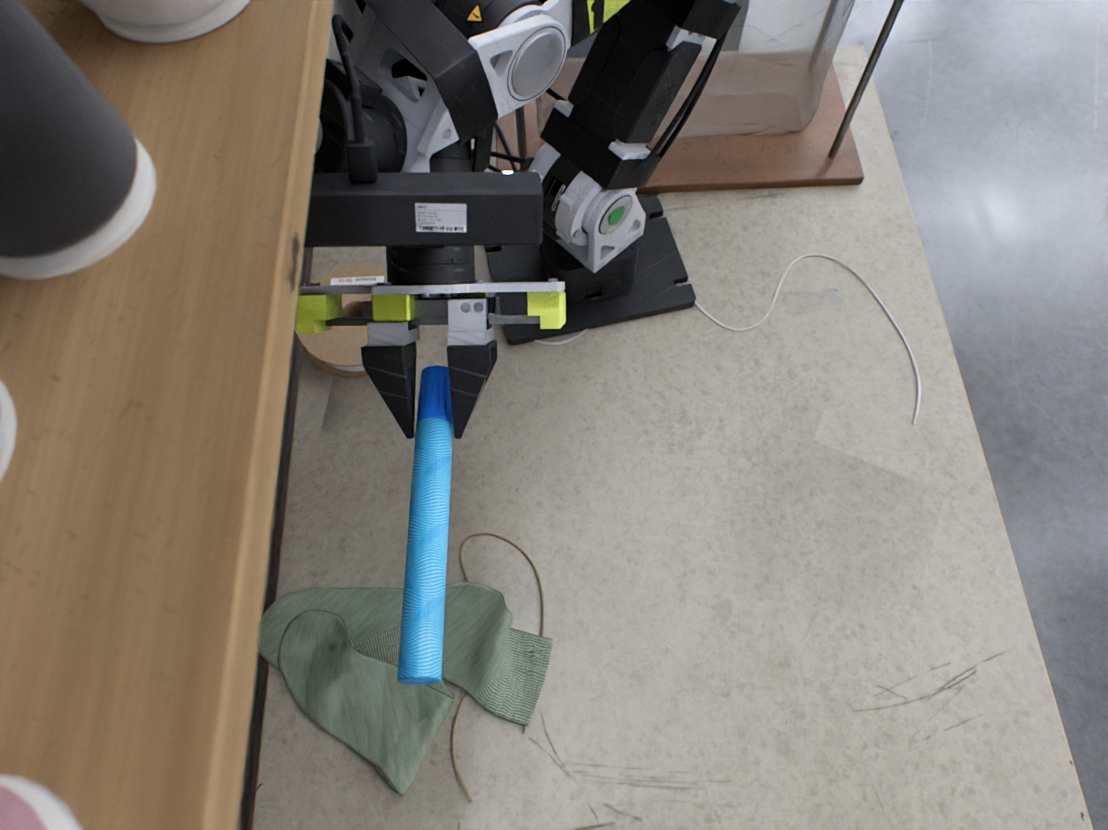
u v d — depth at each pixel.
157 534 0.204
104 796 0.179
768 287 0.746
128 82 0.275
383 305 0.465
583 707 0.593
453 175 0.365
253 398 0.220
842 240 0.767
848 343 0.718
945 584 0.624
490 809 0.566
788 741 0.579
